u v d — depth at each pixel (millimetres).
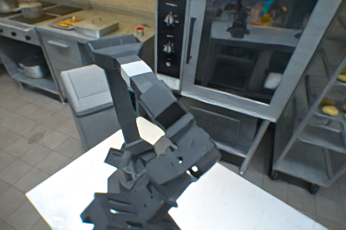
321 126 1563
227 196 631
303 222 583
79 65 1830
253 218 584
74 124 2136
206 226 561
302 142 1861
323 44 1593
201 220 573
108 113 1444
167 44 1265
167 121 265
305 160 1703
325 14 879
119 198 233
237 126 1906
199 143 230
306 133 1503
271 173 1785
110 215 189
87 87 1336
